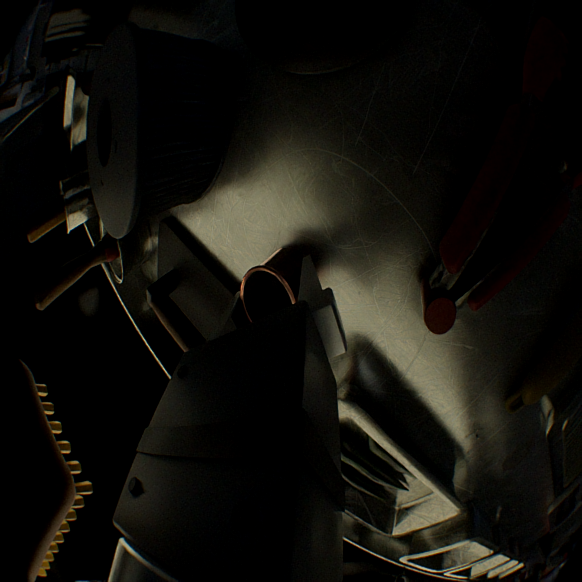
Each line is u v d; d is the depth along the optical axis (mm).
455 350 147
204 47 123
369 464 220
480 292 98
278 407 58
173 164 131
